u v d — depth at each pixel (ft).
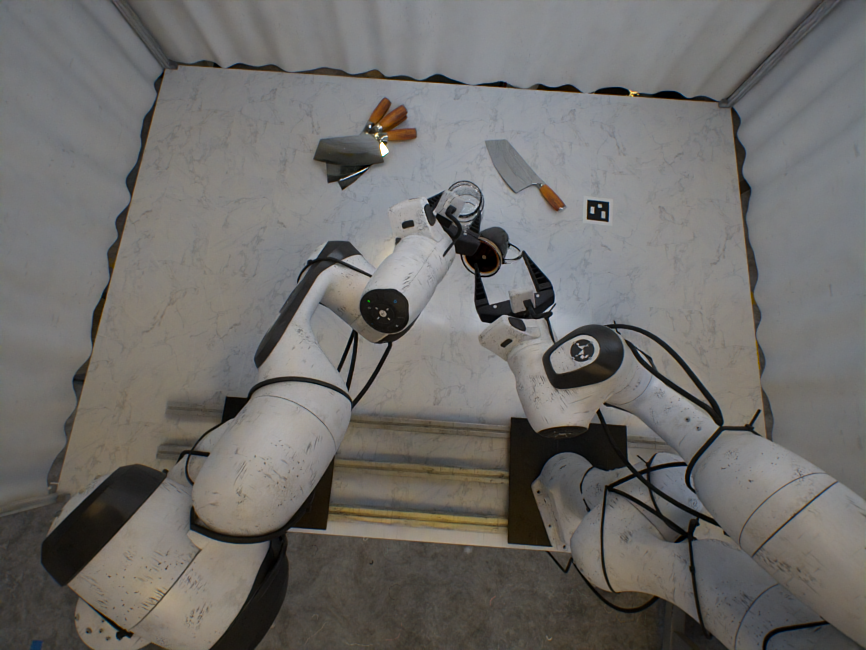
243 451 1.197
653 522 2.052
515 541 3.185
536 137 4.127
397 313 1.744
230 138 4.084
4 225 2.853
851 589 1.078
